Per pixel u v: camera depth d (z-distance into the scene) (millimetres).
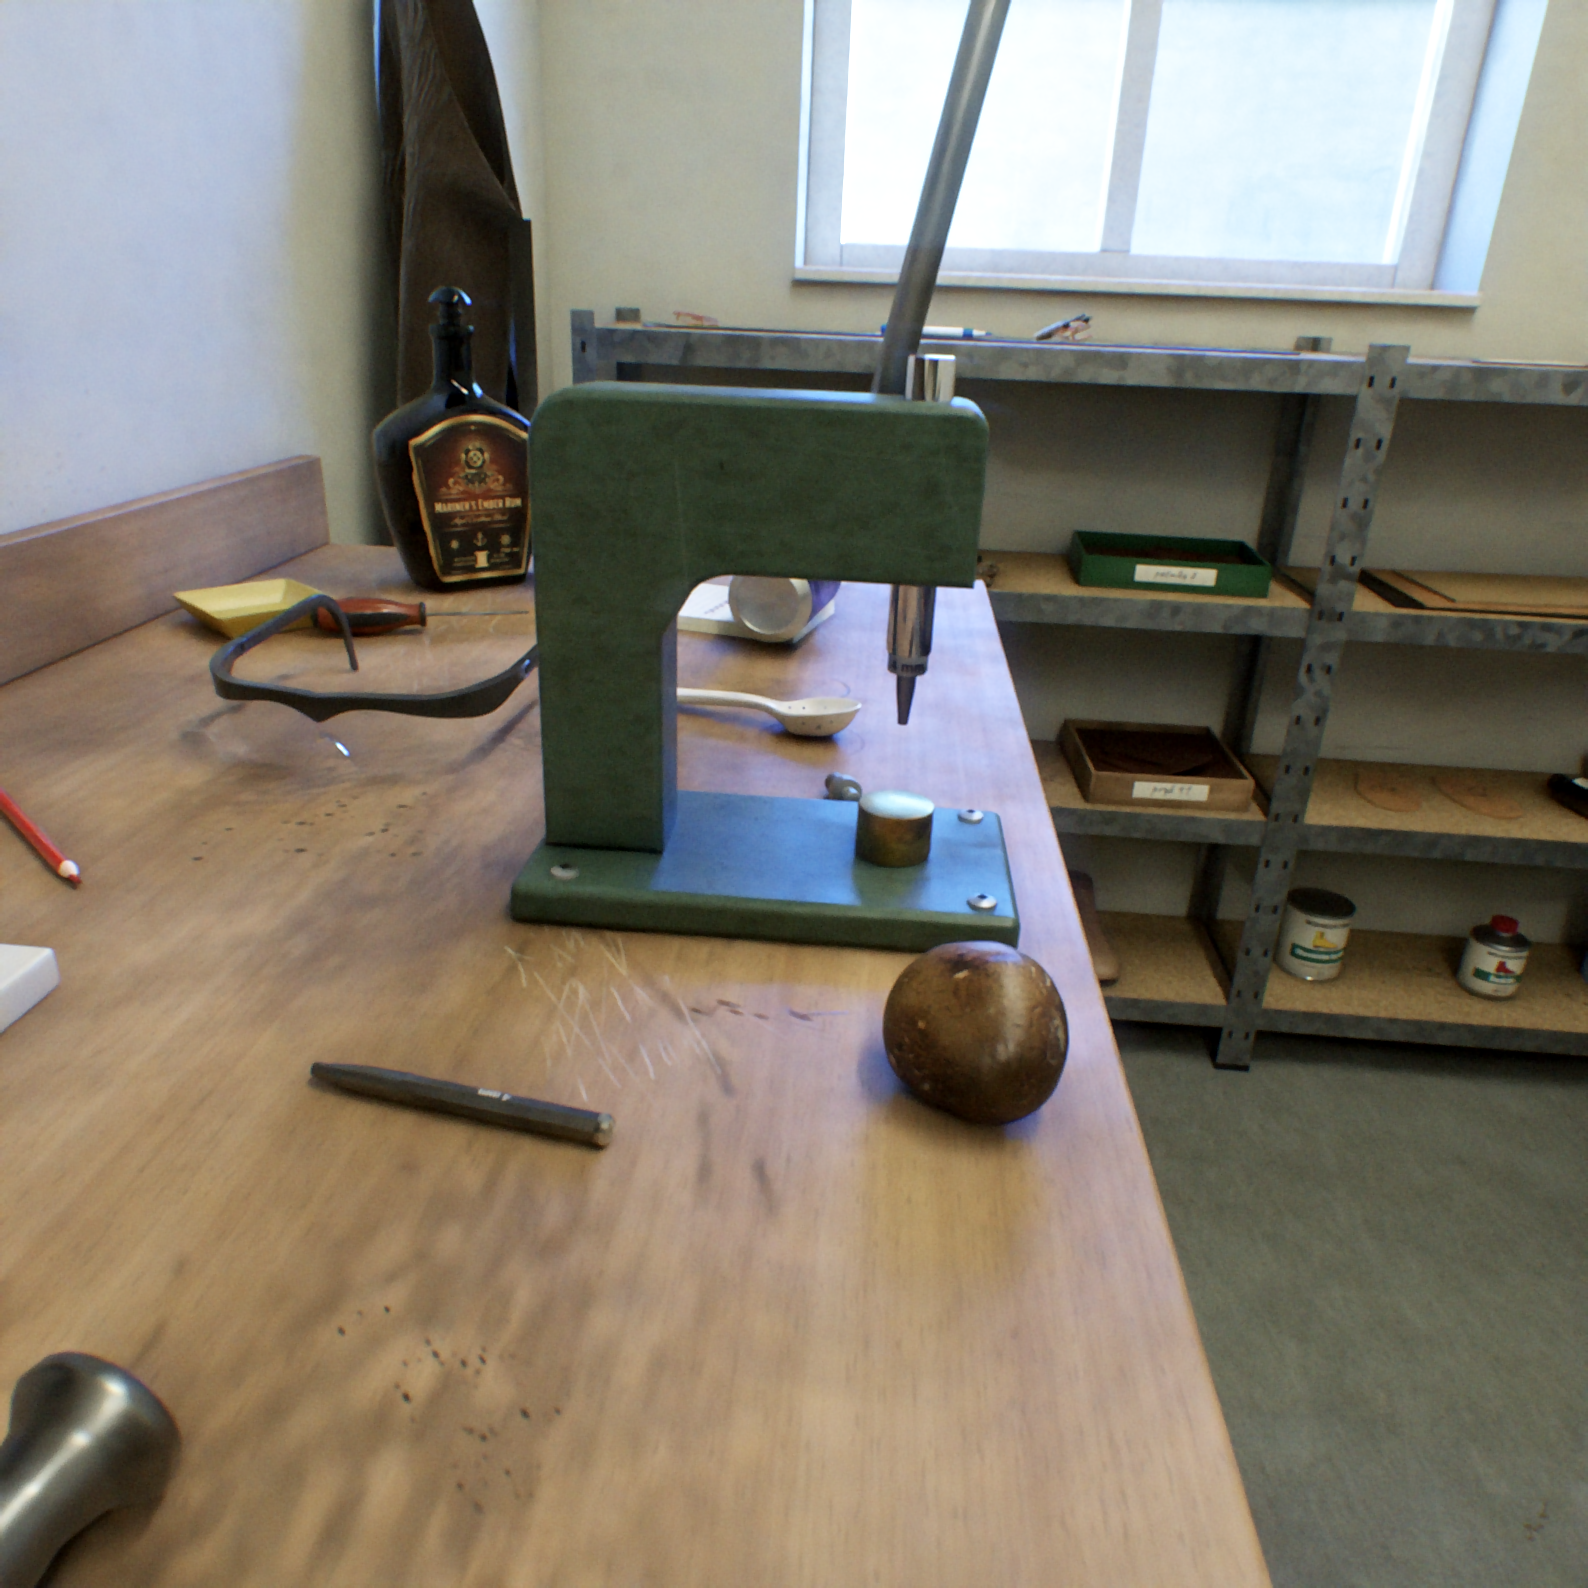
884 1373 284
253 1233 317
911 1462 262
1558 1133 1824
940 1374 284
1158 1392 282
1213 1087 1898
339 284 1161
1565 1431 1335
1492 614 1654
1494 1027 1876
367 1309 295
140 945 449
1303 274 1912
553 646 464
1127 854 2143
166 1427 237
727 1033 411
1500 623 1635
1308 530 1900
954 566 439
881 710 735
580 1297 301
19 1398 236
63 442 789
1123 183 1888
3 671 715
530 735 672
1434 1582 1170
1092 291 1772
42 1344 282
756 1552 242
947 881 483
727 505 437
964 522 433
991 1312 302
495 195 1140
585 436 432
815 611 833
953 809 552
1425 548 1896
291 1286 301
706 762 644
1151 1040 2013
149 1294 297
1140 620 1675
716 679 780
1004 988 364
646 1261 313
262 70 998
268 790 587
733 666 809
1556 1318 1485
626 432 430
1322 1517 1228
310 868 512
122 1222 319
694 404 425
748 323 1852
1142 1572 242
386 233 1240
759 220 1794
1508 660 1953
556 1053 396
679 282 1837
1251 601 1672
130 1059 385
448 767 623
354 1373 278
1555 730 1991
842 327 1842
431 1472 256
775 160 1761
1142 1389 282
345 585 976
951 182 433
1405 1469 1283
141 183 851
